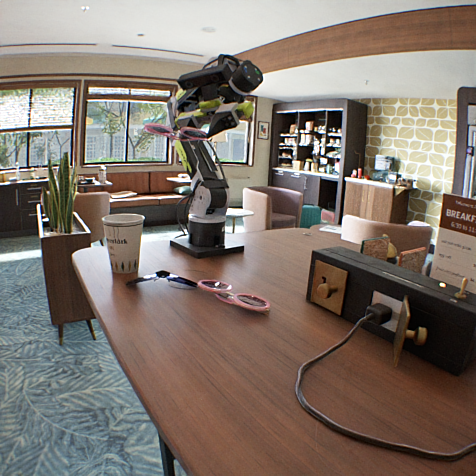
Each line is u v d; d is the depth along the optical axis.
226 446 0.281
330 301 0.563
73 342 1.983
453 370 0.381
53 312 1.817
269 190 4.362
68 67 4.343
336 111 5.548
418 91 4.048
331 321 0.540
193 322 0.516
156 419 0.311
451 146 4.153
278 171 6.661
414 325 0.435
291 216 4.183
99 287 0.614
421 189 4.700
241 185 6.543
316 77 4.322
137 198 5.017
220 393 0.358
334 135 5.669
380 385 0.373
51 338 1.984
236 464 0.260
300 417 0.324
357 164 5.447
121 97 4.988
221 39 4.136
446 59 2.508
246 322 0.527
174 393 0.352
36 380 1.553
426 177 4.596
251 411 0.332
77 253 0.803
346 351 0.451
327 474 0.248
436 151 4.378
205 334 0.484
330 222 5.672
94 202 3.216
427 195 4.626
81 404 1.453
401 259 0.568
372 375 0.394
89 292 0.588
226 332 0.493
